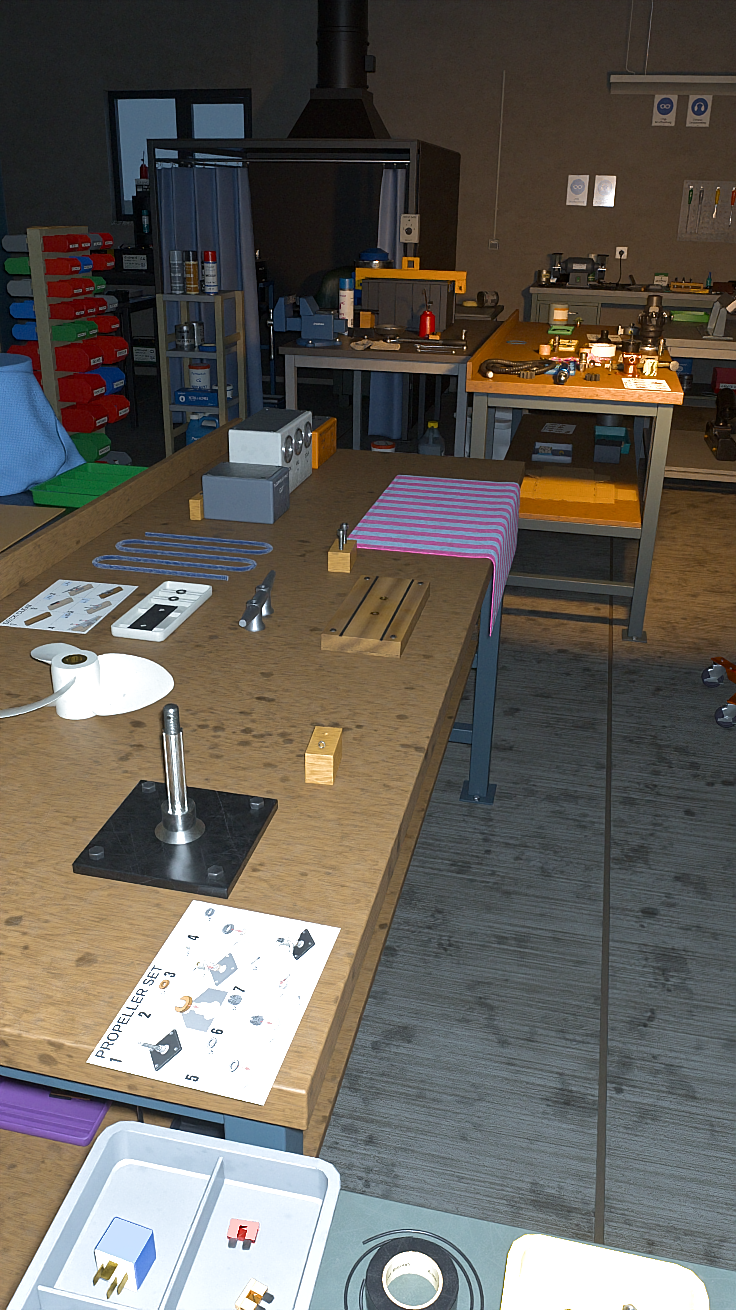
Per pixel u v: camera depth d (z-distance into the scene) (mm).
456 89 7333
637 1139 1704
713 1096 1789
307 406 7565
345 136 6271
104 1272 593
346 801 1028
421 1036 1913
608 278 7625
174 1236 640
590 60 7066
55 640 1382
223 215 6209
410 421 7122
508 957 2117
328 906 876
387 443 4867
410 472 2249
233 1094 688
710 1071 1841
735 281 7175
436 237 6782
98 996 772
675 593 4097
